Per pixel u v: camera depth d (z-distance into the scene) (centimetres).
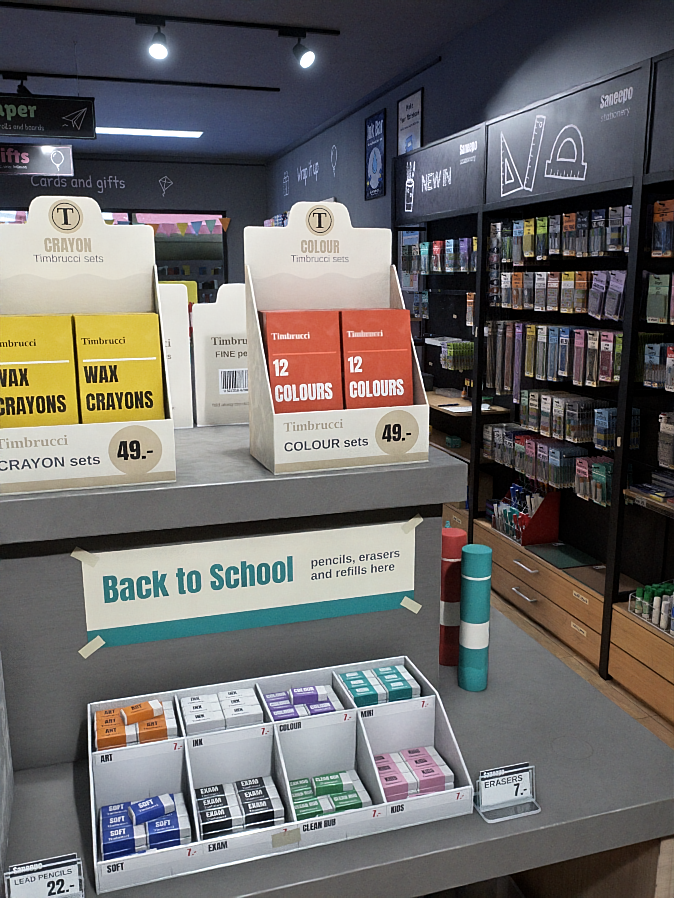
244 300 127.4
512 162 365.9
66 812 89.4
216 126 763.4
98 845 83.7
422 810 86.8
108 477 91.9
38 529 88.9
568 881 114.4
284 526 100.6
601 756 99.2
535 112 345.0
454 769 92.2
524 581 381.4
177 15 440.6
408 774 91.4
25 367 90.9
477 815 88.5
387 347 103.6
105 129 769.8
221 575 99.4
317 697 97.9
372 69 557.5
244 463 103.8
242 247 991.8
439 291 497.5
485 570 111.2
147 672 99.2
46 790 93.3
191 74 568.2
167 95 633.0
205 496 93.7
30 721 96.1
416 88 543.4
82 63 537.6
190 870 79.9
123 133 791.5
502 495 445.3
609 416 319.7
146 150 903.8
